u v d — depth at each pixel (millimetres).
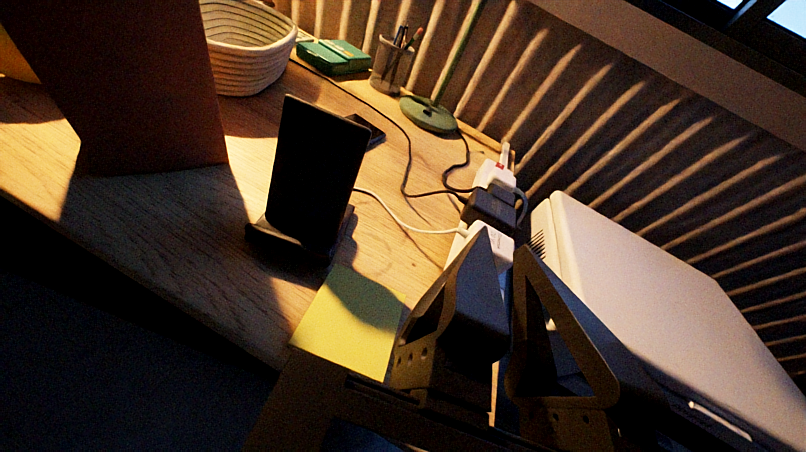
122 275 769
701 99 482
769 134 473
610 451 69
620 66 490
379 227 288
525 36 525
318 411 53
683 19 443
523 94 588
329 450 277
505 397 352
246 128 318
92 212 190
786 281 604
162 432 243
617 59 482
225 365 292
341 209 221
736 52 442
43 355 248
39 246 656
